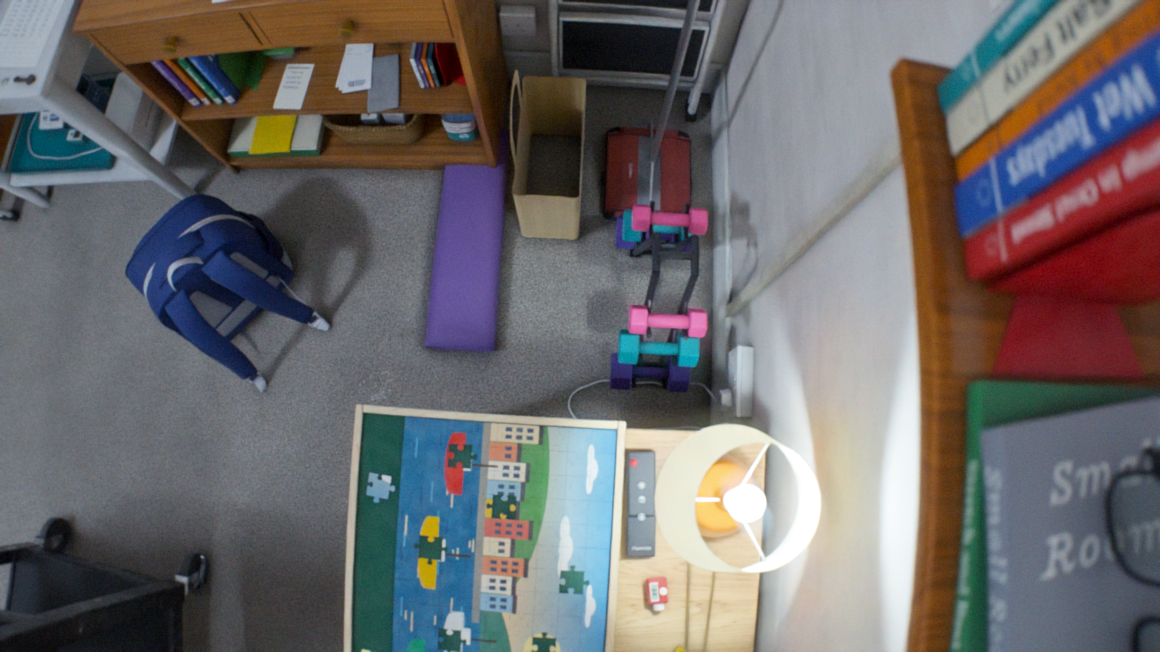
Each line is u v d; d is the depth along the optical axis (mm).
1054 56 220
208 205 1416
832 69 929
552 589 1017
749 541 1041
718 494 909
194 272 1353
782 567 1049
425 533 1033
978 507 268
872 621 687
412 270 1751
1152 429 254
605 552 1029
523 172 1694
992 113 273
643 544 1022
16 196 1807
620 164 1739
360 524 1037
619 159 1743
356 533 1034
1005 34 251
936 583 274
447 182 1743
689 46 1530
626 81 1728
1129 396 277
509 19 1542
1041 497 249
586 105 1851
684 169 1745
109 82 1646
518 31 1592
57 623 957
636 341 1417
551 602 1012
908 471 657
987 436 267
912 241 323
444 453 1060
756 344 1344
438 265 1697
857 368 824
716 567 805
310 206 1789
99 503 1609
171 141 1624
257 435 1659
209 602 1562
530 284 1745
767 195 1304
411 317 1726
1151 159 171
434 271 1700
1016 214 258
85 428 1653
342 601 1575
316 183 1803
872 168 759
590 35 1517
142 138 1556
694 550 802
